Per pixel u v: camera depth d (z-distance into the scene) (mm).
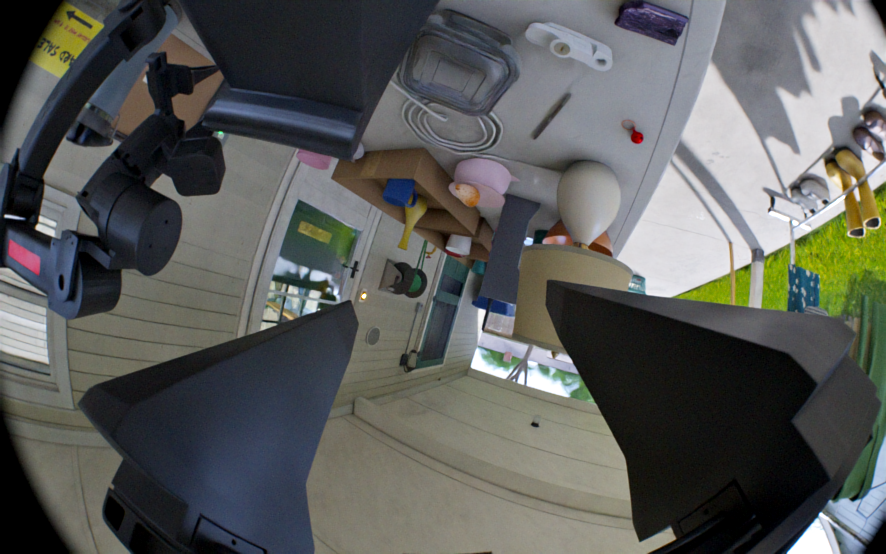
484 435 2911
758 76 460
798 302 729
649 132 305
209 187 166
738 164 933
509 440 2903
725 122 766
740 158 890
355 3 55
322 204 1805
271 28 61
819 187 593
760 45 347
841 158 349
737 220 1361
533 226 848
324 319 70
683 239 2013
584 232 431
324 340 69
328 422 2154
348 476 1518
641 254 2751
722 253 1905
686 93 212
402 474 1767
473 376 5601
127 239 93
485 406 3975
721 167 1031
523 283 422
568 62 249
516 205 665
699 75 180
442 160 588
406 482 1677
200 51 246
